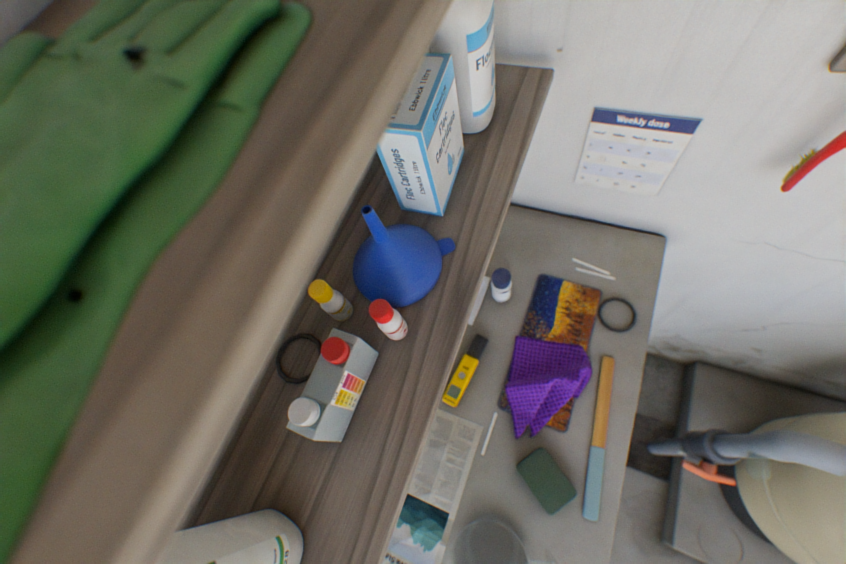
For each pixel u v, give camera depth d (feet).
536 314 2.783
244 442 1.432
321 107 0.484
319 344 1.519
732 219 2.508
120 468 0.341
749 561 3.922
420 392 1.389
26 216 0.425
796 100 1.758
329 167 0.443
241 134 0.480
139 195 0.457
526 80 1.907
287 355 1.543
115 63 0.510
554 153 2.556
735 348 4.115
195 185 0.459
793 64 1.641
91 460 0.349
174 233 0.439
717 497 4.159
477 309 2.875
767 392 4.462
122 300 0.411
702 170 2.253
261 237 0.417
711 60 1.727
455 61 1.489
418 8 0.533
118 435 0.354
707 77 1.795
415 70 0.556
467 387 2.673
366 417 1.388
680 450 3.883
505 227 3.124
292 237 0.413
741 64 1.703
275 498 1.333
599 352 2.606
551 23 1.827
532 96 1.858
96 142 0.460
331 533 1.257
